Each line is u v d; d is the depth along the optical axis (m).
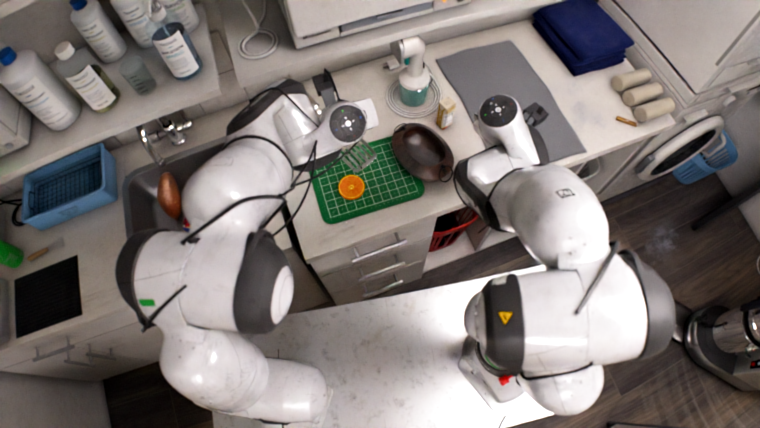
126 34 0.920
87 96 0.761
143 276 0.434
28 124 0.794
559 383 0.444
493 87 1.313
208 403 0.488
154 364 1.824
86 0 0.753
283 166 0.573
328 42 0.875
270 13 0.922
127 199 1.177
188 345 0.451
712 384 1.710
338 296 1.634
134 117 0.808
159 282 0.429
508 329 0.399
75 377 1.532
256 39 0.886
